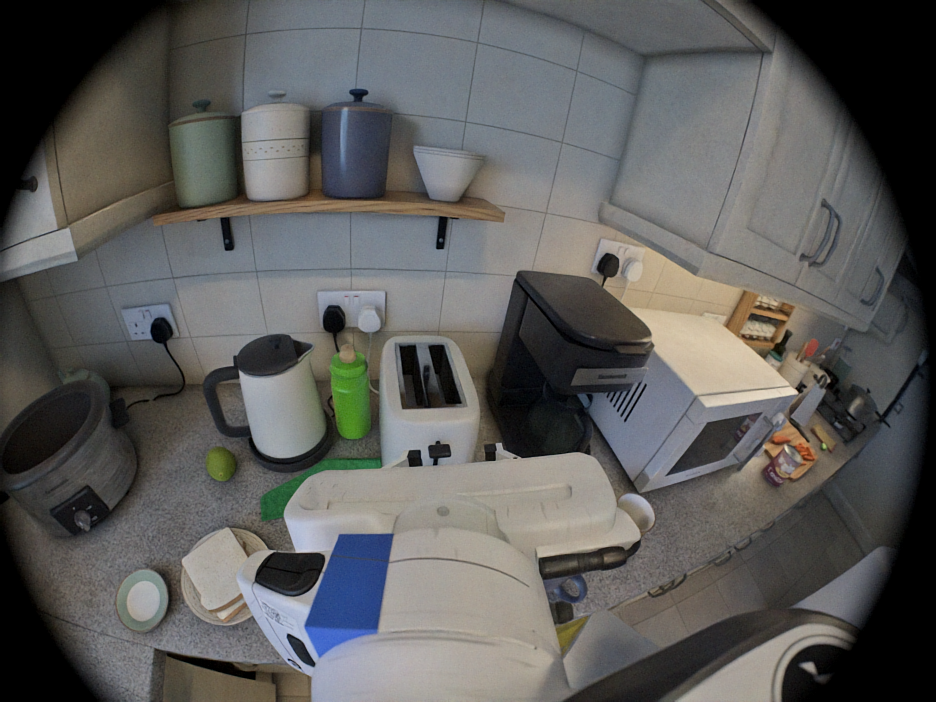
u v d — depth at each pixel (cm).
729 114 31.9
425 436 48.8
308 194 47.9
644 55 42.7
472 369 87.8
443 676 6.3
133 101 25.7
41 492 27.4
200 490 51.1
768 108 26.1
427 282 69.8
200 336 64.6
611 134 54.8
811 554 135.7
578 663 47.1
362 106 37.4
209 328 64.1
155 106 31.2
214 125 34.0
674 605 121.3
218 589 36.1
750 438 64.7
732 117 31.6
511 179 58.8
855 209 39.3
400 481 20.3
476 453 69.2
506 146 54.5
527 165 57.4
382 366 58.0
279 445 55.3
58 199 18.7
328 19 34.1
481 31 39.8
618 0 26.6
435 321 76.3
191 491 50.4
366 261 64.0
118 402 46.6
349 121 38.3
